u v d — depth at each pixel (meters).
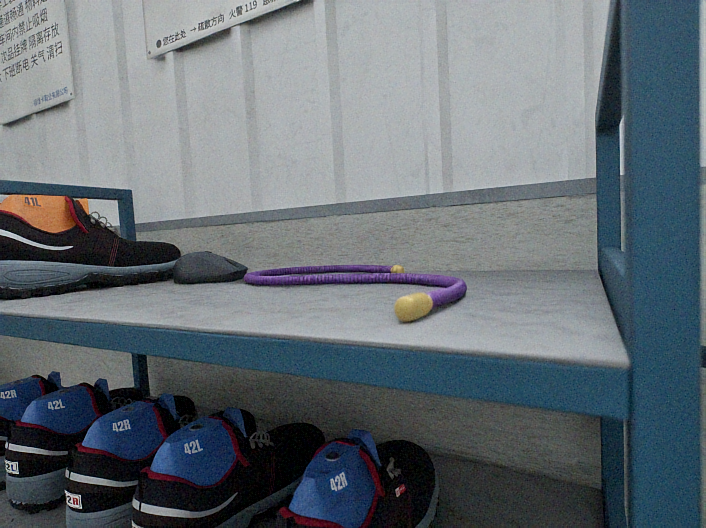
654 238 0.175
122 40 1.031
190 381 0.996
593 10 0.569
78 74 1.130
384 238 0.725
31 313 0.429
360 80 0.741
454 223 0.665
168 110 0.981
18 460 0.571
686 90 0.166
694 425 0.173
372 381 0.244
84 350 1.202
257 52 0.844
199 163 0.947
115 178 1.097
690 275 0.170
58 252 0.605
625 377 0.184
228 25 0.846
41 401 0.605
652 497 0.183
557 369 0.196
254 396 0.901
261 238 0.856
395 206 0.708
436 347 0.224
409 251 0.705
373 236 0.734
